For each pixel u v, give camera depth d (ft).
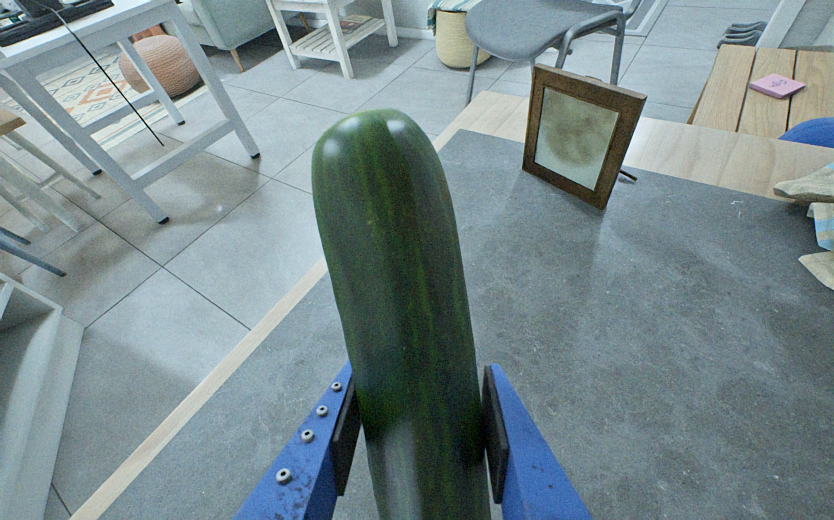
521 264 0.936
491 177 1.168
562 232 0.983
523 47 3.873
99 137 7.319
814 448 0.611
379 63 7.688
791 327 0.741
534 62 5.668
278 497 0.240
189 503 0.694
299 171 5.584
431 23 6.711
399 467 0.312
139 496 0.715
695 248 0.892
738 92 2.836
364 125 0.242
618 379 0.725
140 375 3.694
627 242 0.932
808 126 1.988
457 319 0.281
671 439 0.649
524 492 0.245
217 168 5.975
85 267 4.877
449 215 0.266
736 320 0.766
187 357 3.750
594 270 0.893
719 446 0.632
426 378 0.276
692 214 0.959
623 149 0.854
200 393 0.841
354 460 0.701
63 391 3.616
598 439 0.665
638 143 1.177
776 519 0.563
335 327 0.896
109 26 3.958
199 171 5.996
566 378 0.741
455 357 0.281
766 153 1.067
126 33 4.092
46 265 4.656
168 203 5.543
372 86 7.055
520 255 0.954
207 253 4.707
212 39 7.862
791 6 4.813
